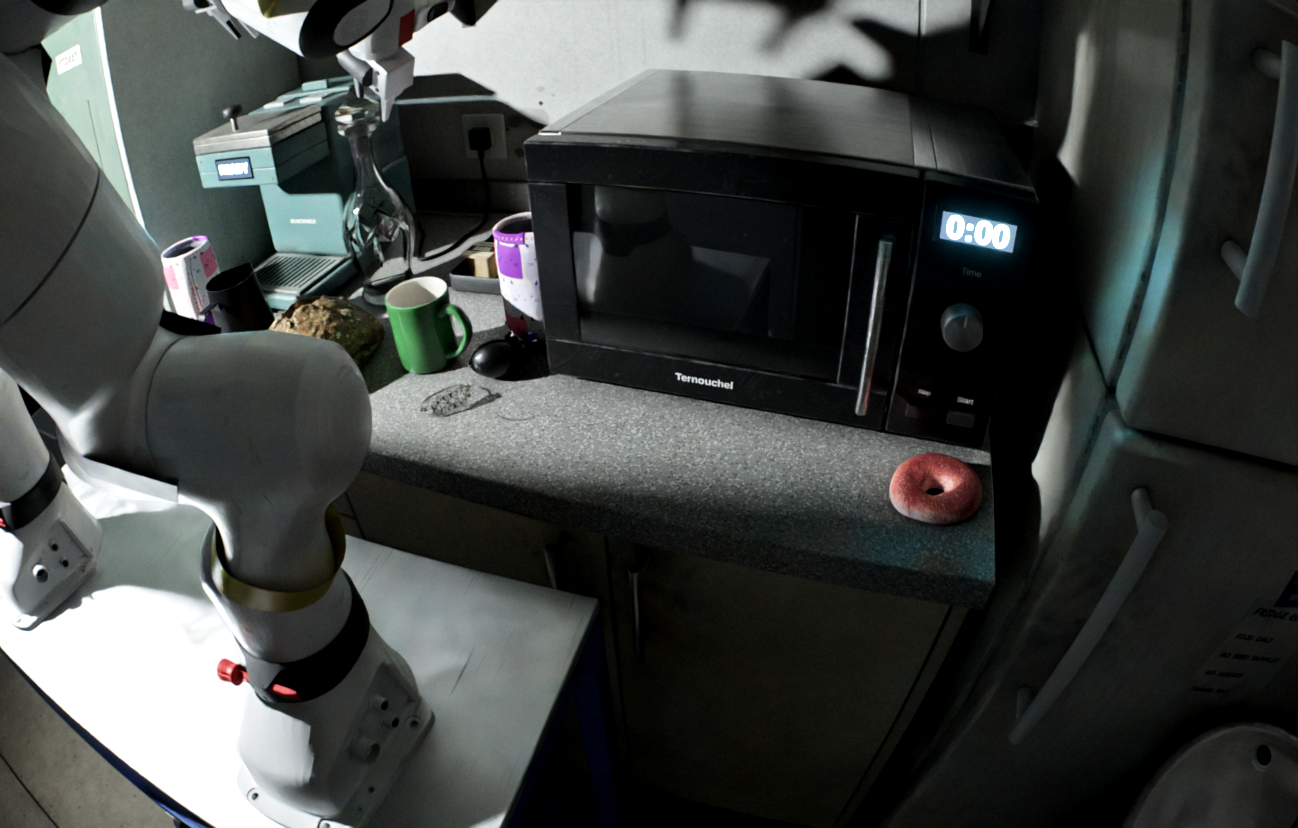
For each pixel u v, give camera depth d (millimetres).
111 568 732
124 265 269
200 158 918
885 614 691
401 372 880
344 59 677
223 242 1147
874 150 614
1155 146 396
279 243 1132
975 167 586
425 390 846
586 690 766
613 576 802
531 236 825
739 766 993
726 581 742
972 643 812
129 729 550
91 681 590
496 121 1173
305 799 484
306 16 490
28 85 191
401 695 582
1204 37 279
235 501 373
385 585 725
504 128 1182
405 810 519
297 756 481
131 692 588
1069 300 642
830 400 723
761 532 642
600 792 959
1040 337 757
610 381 810
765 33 944
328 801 489
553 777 1333
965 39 834
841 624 723
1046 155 763
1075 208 631
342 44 541
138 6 792
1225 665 529
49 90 860
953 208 560
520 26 1059
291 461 362
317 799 484
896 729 809
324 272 1050
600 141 652
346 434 384
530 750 571
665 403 802
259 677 478
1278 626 472
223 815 492
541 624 683
